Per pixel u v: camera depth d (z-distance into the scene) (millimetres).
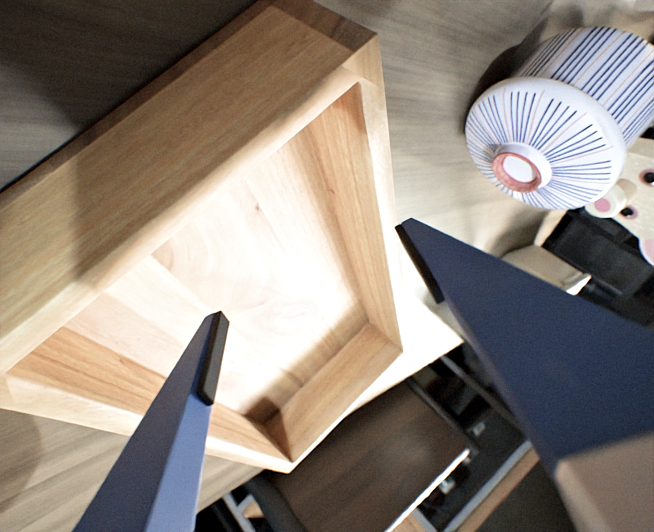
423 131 286
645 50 259
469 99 299
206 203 129
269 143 131
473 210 437
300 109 131
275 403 376
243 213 205
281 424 385
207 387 100
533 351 62
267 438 359
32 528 271
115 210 125
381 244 231
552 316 66
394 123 259
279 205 218
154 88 146
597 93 252
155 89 146
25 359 134
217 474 418
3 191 143
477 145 308
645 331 57
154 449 85
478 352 76
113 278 124
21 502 249
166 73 148
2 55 124
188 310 222
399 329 338
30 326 116
